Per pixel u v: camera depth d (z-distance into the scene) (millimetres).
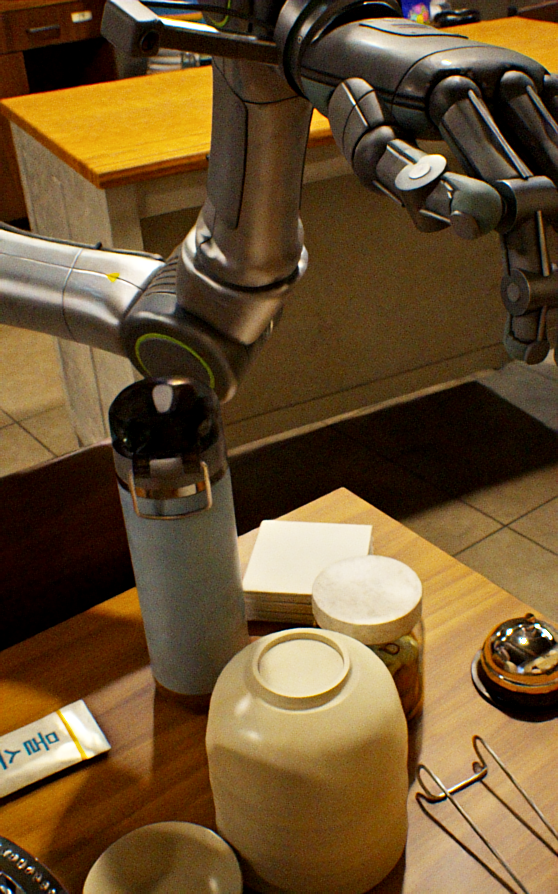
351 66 427
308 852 614
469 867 656
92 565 938
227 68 566
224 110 593
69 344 2101
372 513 1005
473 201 342
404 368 2316
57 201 1810
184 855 664
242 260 675
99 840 693
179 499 686
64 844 692
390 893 643
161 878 657
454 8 4064
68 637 875
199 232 693
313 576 870
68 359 2157
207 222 689
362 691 609
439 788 711
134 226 1551
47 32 3801
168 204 1566
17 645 871
